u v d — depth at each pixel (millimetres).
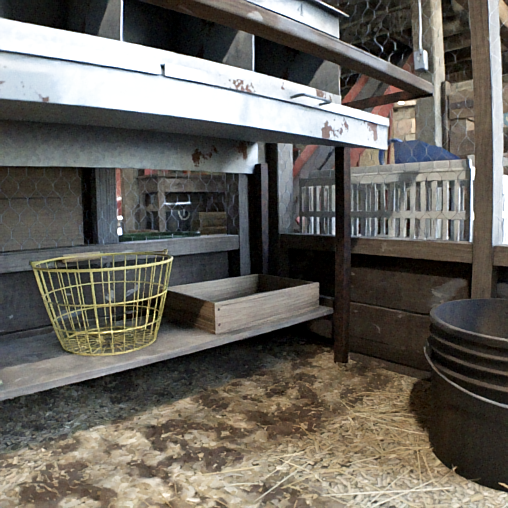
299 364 1119
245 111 673
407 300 1070
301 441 743
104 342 835
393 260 1092
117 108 530
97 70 506
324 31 990
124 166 1021
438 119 2178
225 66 801
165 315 1047
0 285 897
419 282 1040
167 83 575
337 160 1059
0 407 853
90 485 597
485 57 815
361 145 901
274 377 1037
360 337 1194
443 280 990
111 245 1036
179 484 609
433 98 2158
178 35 1059
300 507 557
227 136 1081
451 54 4359
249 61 859
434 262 1004
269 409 863
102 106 516
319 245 1232
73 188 1079
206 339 857
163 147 1088
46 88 466
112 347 754
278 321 987
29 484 597
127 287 1115
